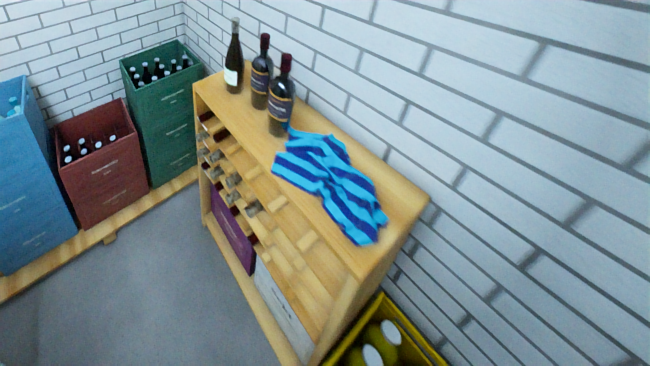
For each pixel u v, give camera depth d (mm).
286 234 713
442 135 581
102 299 1260
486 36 478
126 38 1550
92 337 1155
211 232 1374
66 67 1429
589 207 424
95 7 1390
